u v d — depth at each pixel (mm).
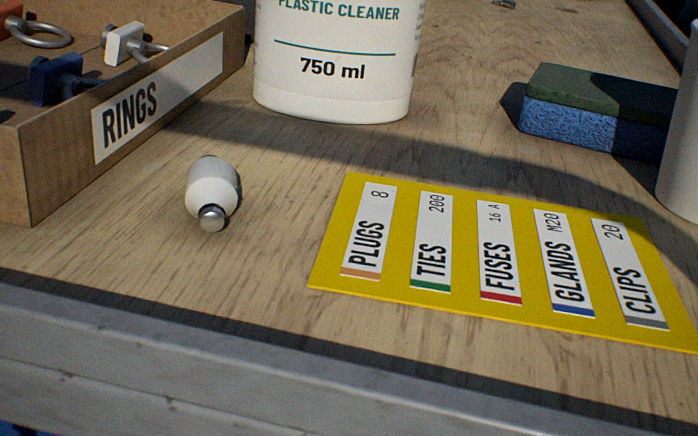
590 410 220
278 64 402
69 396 218
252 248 282
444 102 468
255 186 330
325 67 395
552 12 786
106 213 293
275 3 387
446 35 635
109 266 260
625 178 387
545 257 297
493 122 444
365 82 401
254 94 427
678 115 342
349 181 343
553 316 261
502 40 642
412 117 436
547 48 634
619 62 617
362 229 301
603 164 402
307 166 356
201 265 267
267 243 286
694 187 338
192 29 485
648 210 354
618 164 404
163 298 246
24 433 939
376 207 321
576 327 256
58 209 292
